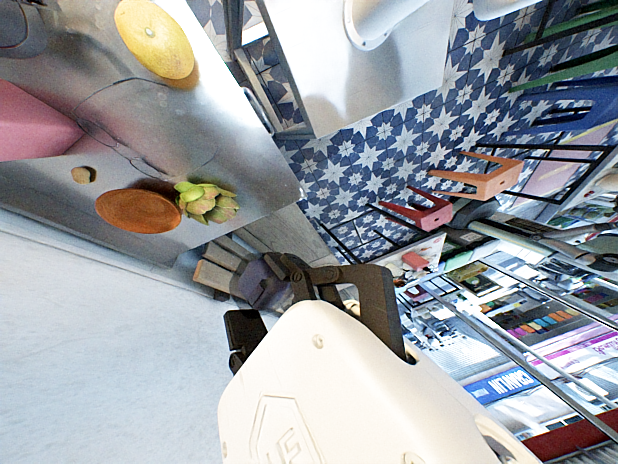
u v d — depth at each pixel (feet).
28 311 0.702
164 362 0.972
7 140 0.580
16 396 0.570
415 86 1.571
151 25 0.581
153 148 0.946
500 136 4.805
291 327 0.237
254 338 0.427
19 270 0.753
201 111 0.893
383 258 3.398
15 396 0.569
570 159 4.969
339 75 1.369
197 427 0.905
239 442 0.222
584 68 3.063
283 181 1.288
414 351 0.220
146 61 0.649
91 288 0.918
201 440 0.884
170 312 1.190
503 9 0.703
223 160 1.080
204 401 1.009
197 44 0.739
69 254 0.936
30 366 0.626
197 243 1.474
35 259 0.816
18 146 0.633
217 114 0.918
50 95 0.729
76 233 0.981
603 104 3.330
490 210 6.062
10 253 0.764
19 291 0.716
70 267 0.903
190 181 1.114
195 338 1.216
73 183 0.959
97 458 0.617
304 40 1.186
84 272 0.939
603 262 3.573
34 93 0.715
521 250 6.185
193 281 1.542
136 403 0.782
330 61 1.297
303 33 1.162
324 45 1.229
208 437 0.915
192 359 1.107
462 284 10.031
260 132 1.028
